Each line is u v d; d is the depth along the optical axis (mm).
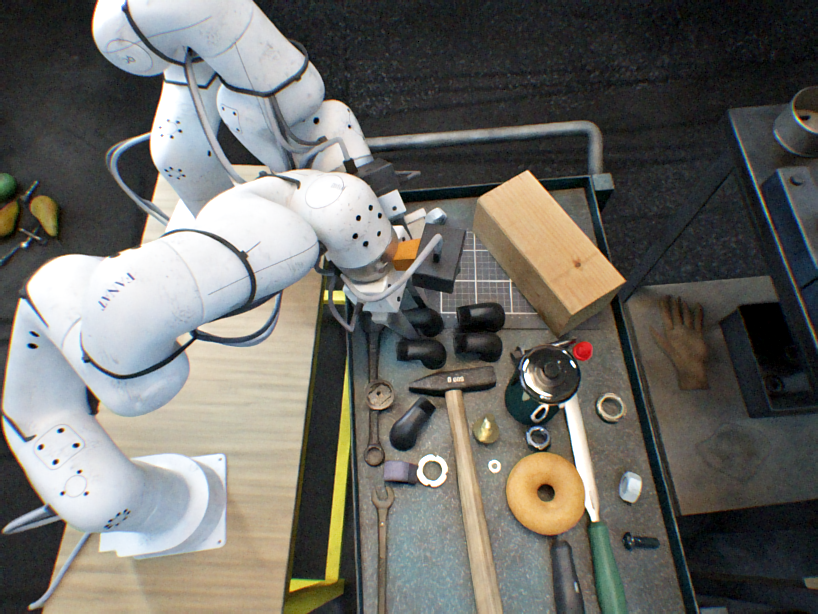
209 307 471
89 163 1941
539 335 811
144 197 1886
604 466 740
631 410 768
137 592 807
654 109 1987
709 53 2078
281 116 646
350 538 1474
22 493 1533
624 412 754
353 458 721
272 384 918
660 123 1963
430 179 1894
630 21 2146
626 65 2065
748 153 887
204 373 927
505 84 2043
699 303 1432
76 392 639
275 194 592
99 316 430
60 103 2043
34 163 1945
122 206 1874
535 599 683
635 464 741
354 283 663
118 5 571
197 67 784
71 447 608
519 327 813
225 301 482
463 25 2155
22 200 1862
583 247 762
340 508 1375
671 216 1823
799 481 1283
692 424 1335
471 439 756
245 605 797
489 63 2082
